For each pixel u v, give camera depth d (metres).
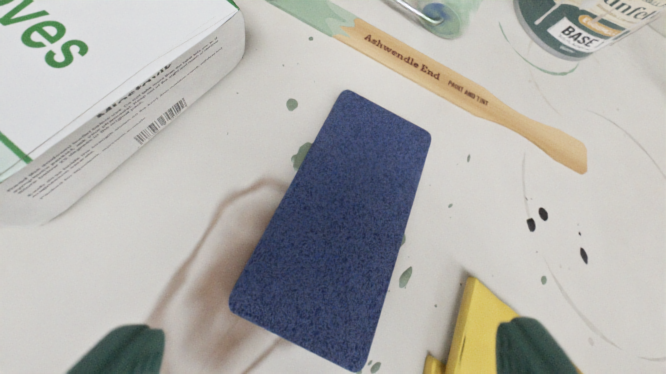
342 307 0.166
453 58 0.296
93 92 0.137
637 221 0.263
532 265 0.217
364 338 0.162
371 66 0.263
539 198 0.246
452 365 0.164
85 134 0.135
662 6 0.270
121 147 0.163
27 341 0.134
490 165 0.248
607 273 0.231
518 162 0.258
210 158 0.191
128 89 0.142
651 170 0.299
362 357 0.158
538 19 0.332
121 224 0.163
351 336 0.160
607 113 0.322
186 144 0.191
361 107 0.230
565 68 0.339
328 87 0.240
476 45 0.315
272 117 0.216
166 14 0.166
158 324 0.148
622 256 0.242
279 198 0.191
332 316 0.162
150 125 0.174
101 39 0.149
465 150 0.248
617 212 0.262
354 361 0.156
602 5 0.284
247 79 0.224
